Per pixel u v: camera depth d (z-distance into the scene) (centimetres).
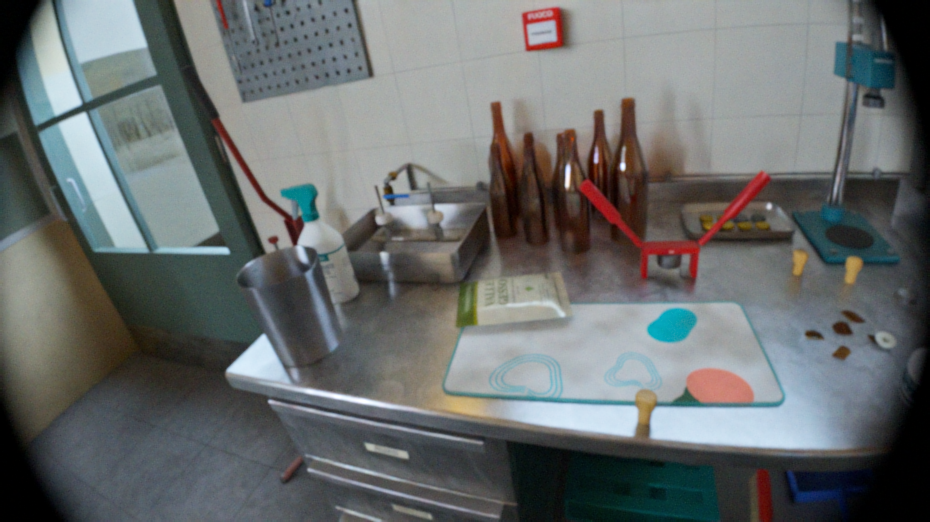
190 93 135.4
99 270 216.3
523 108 107.8
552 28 92.3
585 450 52.6
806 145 89.4
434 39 106.5
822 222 80.4
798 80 84.0
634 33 91.4
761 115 90.1
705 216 92.5
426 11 103.7
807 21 77.9
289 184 145.9
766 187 95.3
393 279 92.7
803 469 43.0
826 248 72.4
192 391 208.9
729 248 81.2
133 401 207.7
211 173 148.6
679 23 87.3
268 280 76.7
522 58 102.0
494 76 106.3
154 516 143.7
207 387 210.1
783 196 94.8
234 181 153.7
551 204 115.9
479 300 74.7
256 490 151.0
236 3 116.7
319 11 110.4
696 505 94.0
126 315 229.6
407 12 105.3
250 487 152.5
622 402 53.9
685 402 51.7
